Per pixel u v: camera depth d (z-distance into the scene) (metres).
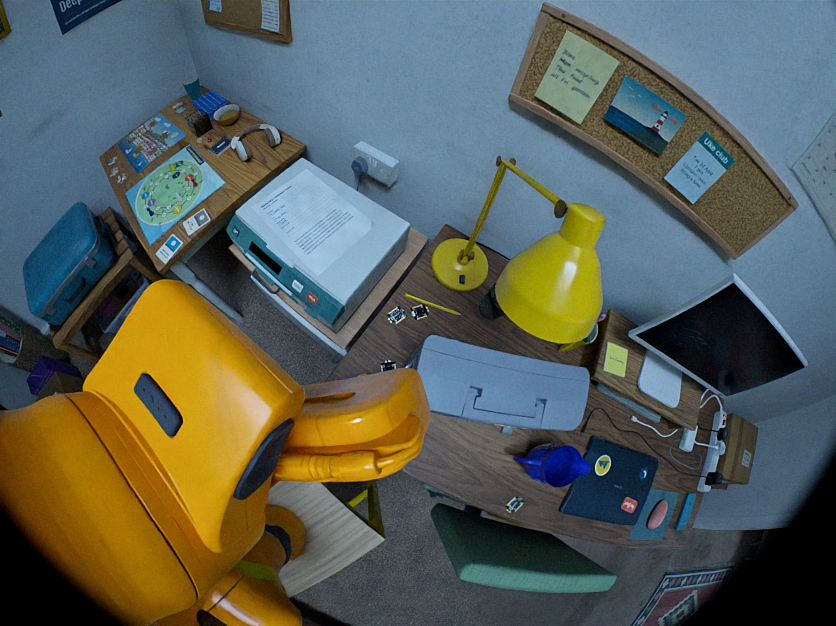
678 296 0.524
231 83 1.097
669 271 0.510
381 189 0.987
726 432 0.392
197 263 1.413
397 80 0.648
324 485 0.496
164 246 0.709
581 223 0.254
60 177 0.760
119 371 0.056
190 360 0.061
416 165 0.812
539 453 0.438
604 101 0.400
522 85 0.477
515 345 0.660
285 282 0.690
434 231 0.973
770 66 0.155
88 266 0.760
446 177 0.776
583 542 0.672
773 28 0.116
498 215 0.756
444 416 0.549
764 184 0.246
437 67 0.567
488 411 0.383
